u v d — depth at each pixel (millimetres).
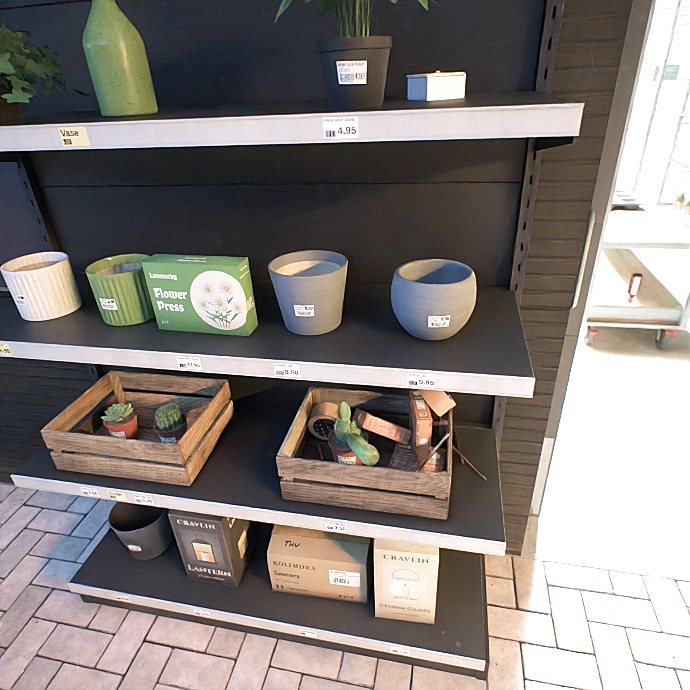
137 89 881
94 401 1445
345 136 712
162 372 1584
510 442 1491
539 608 1561
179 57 1100
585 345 2976
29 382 1817
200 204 1265
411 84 907
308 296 965
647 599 1572
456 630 1364
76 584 1549
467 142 1061
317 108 831
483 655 1303
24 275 1100
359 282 1272
